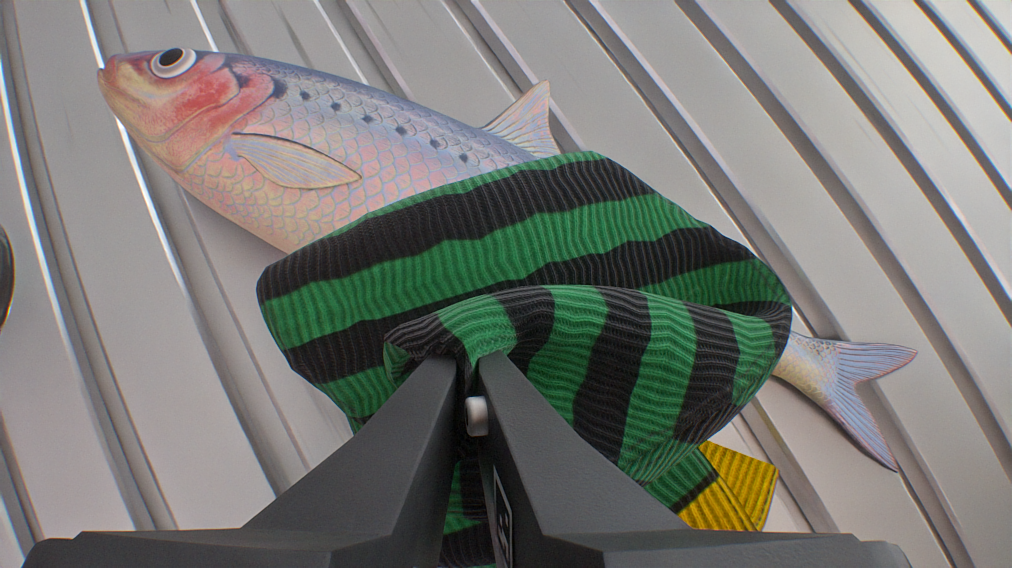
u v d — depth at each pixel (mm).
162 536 52
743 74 230
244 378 183
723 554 51
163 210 198
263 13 212
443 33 214
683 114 214
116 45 217
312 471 81
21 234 178
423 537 91
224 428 167
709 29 234
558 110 208
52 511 154
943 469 180
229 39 221
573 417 128
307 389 172
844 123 219
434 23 216
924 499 185
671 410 131
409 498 79
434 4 218
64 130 191
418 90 206
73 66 199
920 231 207
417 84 207
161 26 207
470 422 104
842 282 198
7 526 151
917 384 189
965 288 202
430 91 206
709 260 165
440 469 101
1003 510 177
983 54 244
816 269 198
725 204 216
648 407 130
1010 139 229
